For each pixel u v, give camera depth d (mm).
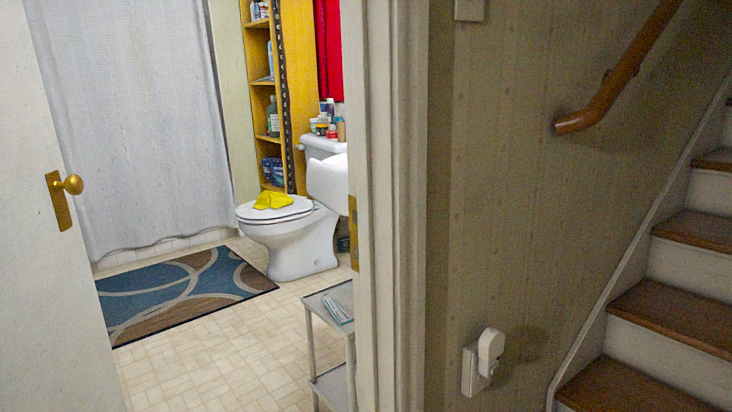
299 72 2498
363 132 687
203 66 2614
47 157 1073
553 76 879
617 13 976
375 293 781
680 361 1190
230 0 2587
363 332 825
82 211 2327
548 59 855
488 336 866
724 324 1182
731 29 1459
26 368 956
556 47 862
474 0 686
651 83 1172
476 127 769
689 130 1439
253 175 2937
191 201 2734
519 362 1081
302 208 2200
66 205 1134
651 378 1256
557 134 912
